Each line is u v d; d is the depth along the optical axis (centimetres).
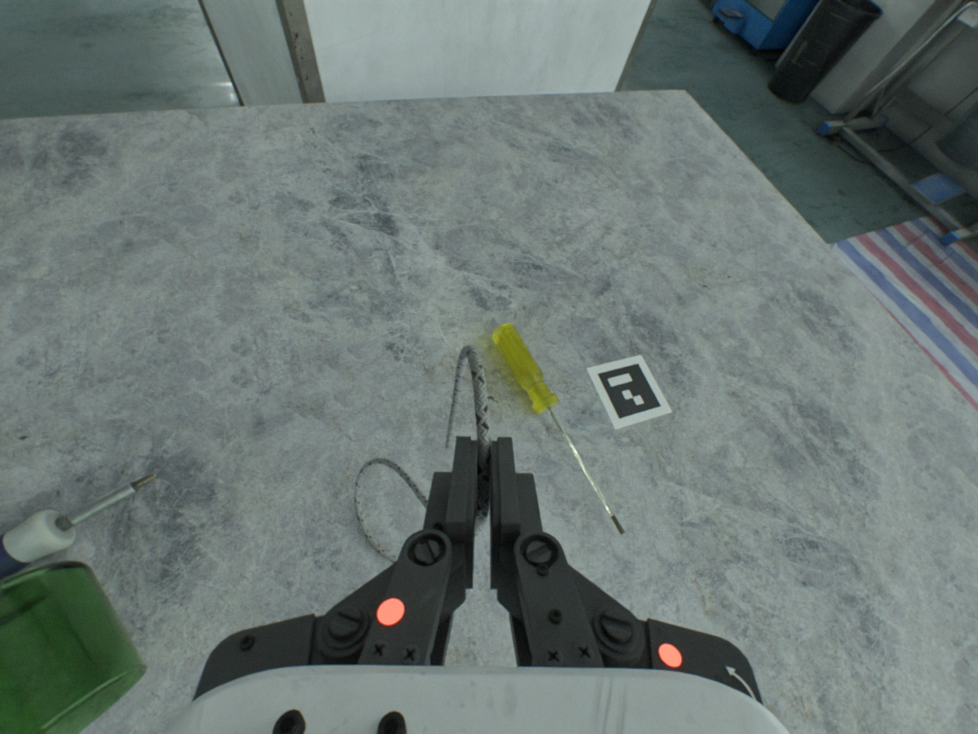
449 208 50.3
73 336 35.2
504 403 38.9
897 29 208.2
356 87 75.0
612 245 51.9
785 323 50.3
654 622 8.1
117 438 31.9
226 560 29.3
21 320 35.1
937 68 222.9
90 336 35.4
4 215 39.7
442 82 86.5
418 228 47.8
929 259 188.0
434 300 43.3
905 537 39.0
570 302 46.2
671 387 42.9
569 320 44.9
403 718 5.1
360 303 41.6
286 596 28.9
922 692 32.6
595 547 33.9
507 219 51.0
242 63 89.8
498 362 40.9
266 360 37.0
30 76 149.4
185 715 5.3
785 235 59.1
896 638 34.3
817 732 30.1
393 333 40.5
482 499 12.8
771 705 30.5
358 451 34.5
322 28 64.1
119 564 28.1
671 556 34.6
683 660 7.4
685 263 52.5
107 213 41.8
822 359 48.5
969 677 33.7
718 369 45.1
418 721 5.3
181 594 27.9
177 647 26.6
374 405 36.7
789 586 35.0
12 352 33.7
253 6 67.7
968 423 47.5
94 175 43.9
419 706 5.4
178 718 5.4
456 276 45.3
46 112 142.1
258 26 70.8
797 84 234.3
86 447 31.2
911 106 218.2
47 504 29.1
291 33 61.6
